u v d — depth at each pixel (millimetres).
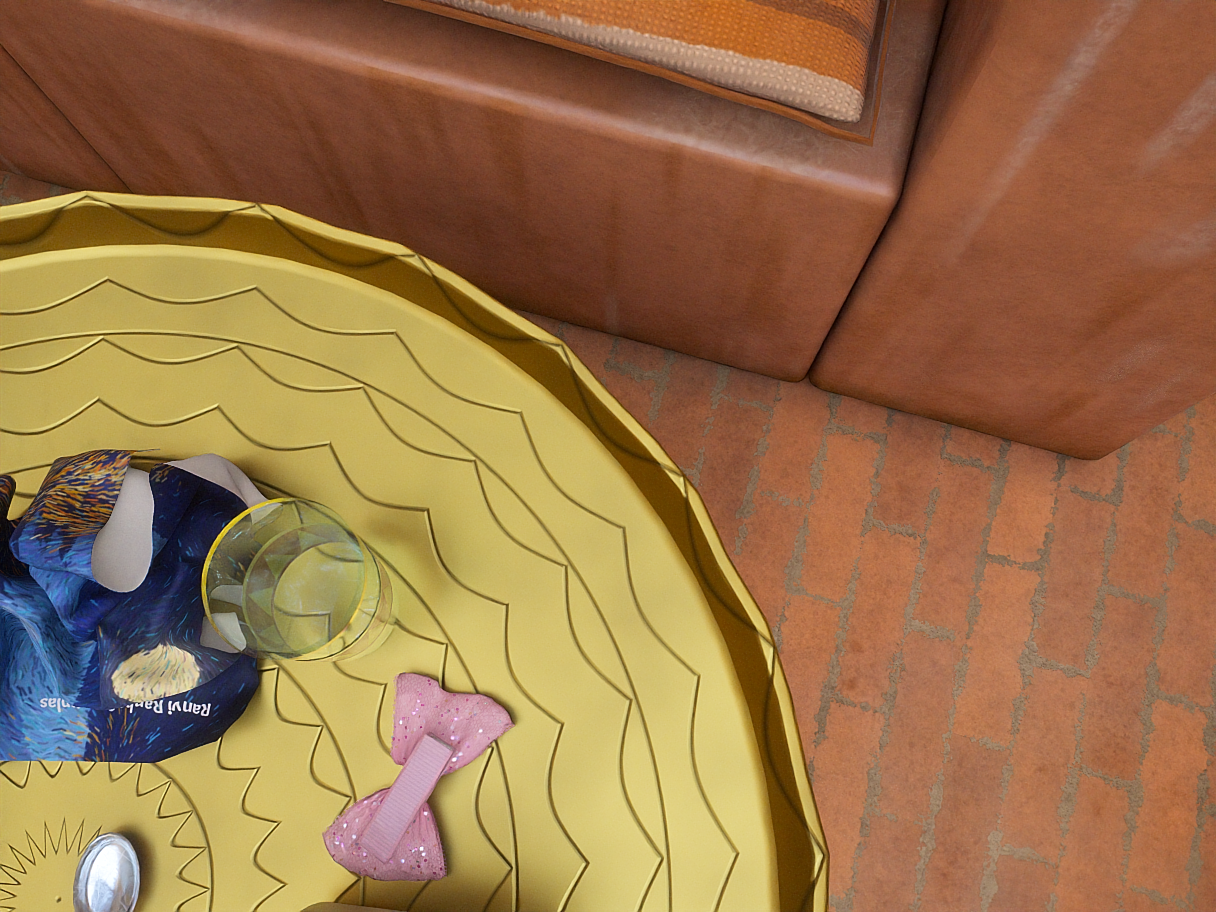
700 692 413
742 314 767
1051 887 764
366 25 604
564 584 426
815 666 811
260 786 404
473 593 425
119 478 405
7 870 396
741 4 523
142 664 402
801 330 764
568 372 430
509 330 436
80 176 890
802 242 642
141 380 453
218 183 818
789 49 522
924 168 543
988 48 449
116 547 398
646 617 422
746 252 675
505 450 442
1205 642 814
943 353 732
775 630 819
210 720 405
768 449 861
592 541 431
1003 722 798
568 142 610
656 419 870
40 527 381
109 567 391
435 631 421
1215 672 807
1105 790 783
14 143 861
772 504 848
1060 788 784
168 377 453
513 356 448
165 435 445
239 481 423
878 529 841
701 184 611
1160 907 760
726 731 409
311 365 454
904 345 738
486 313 437
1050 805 780
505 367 452
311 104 655
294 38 603
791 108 585
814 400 873
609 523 433
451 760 396
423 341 457
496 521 433
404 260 443
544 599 424
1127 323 622
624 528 432
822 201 591
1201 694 802
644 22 530
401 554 430
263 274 467
